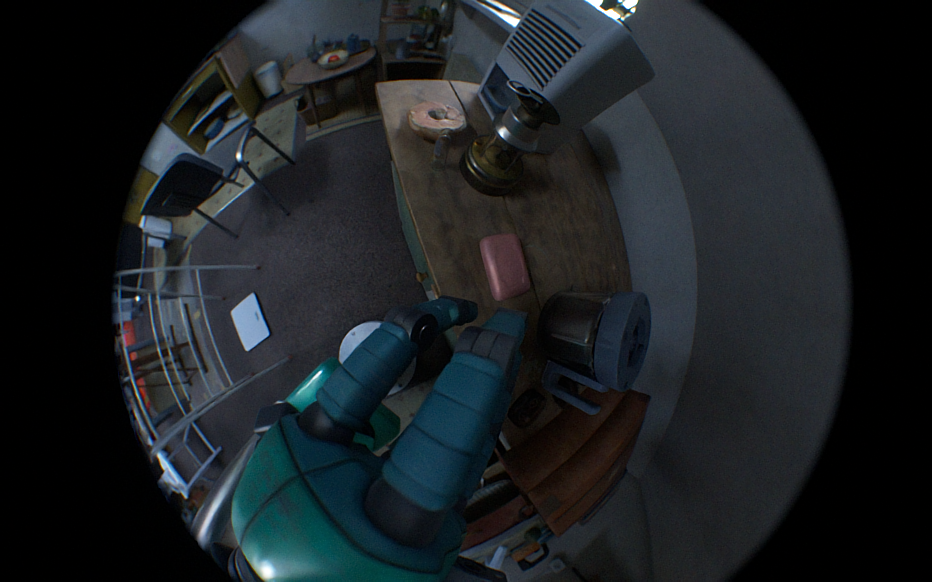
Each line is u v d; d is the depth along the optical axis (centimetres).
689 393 29.2
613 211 38.6
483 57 36.1
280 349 62.2
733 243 11.9
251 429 42.1
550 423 31.1
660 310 38.2
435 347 103.6
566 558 27.4
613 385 15.6
